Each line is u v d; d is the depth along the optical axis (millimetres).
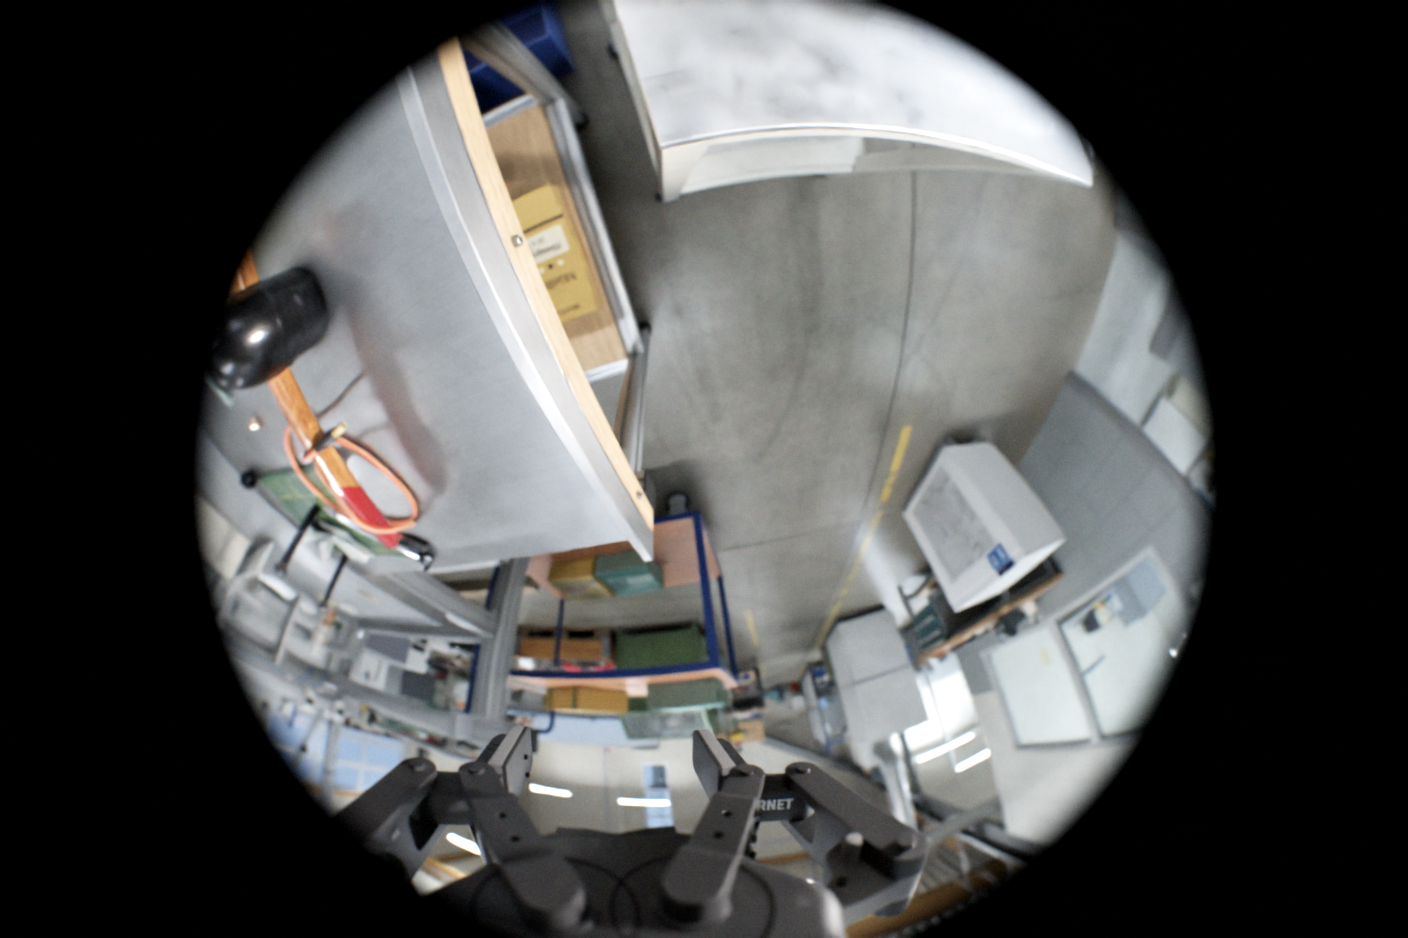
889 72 79
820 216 673
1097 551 1000
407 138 71
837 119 114
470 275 129
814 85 96
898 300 861
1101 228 457
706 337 933
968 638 2133
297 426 132
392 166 80
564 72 312
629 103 418
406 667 1415
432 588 654
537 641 2565
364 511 219
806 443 1307
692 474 1368
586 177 412
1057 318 846
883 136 139
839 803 55
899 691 2620
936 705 3919
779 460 1364
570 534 372
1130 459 748
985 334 944
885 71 79
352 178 70
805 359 1018
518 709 2830
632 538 326
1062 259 636
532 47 188
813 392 1121
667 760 8461
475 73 191
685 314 871
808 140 381
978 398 1195
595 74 341
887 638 3074
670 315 868
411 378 195
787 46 75
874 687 2737
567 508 336
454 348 188
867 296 854
